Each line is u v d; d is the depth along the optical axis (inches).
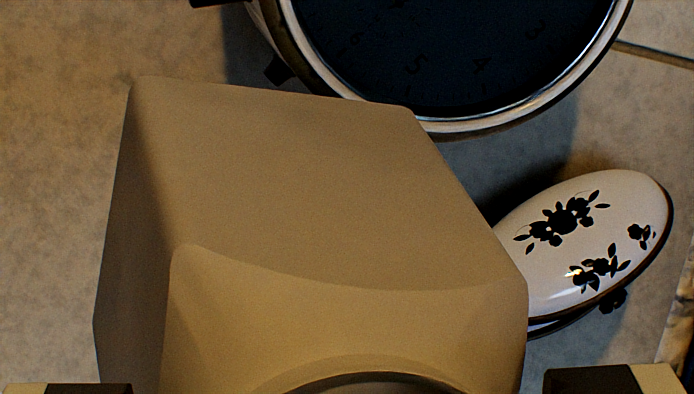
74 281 14.19
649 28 15.50
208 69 14.06
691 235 16.37
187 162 7.54
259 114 8.38
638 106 15.70
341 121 8.56
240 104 8.47
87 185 13.98
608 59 15.43
